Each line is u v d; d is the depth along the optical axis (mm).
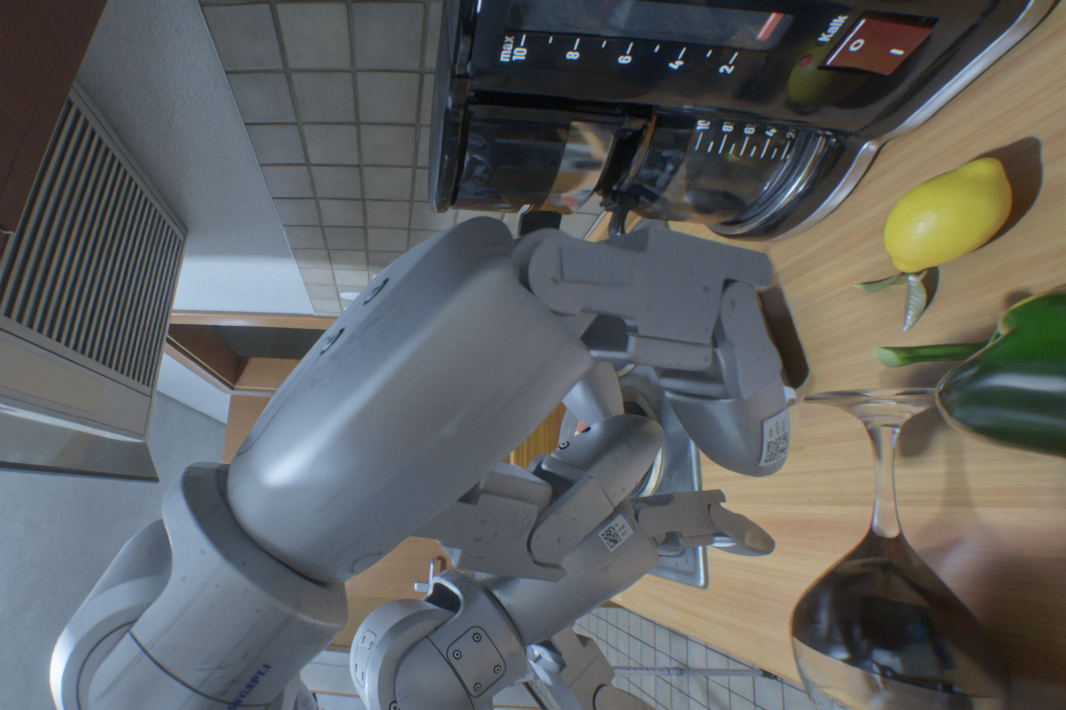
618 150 311
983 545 209
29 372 447
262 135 549
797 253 341
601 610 2183
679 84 246
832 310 308
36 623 1458
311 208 700
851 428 289
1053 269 187
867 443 277
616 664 1974
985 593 206
